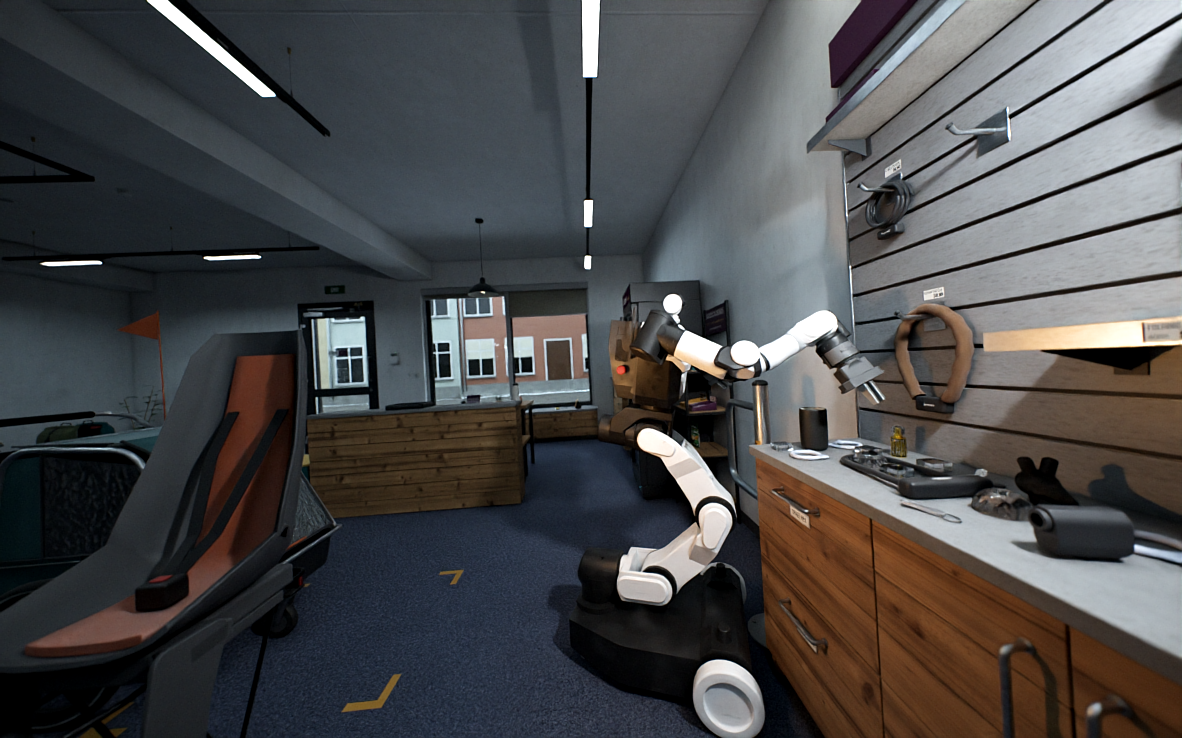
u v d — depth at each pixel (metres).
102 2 1.557
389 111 2.291
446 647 1.422
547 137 2.638
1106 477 0.654
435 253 5.030
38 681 0.527
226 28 1.701
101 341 4.826
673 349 1.072
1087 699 0.416
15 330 4.102
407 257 4.661
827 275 1.413
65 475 1.392
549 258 5.521
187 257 4.646
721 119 2.337
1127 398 0.623
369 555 2.195
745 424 2.233
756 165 1.919
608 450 4.537
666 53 1.976
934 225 0.944
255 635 1.552
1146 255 0.593
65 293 4.515
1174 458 0.584
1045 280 0.724
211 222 3.696
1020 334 0.607
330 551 2.275
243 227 3.856
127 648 0.529
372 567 2.054
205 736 0.557
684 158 3.014
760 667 1.250
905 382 1.015
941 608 0.589
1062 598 0.421
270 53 1.842
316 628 1.574
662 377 1.231
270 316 5.266
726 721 1.026
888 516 0.663
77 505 1.360
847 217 1.246
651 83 2.183
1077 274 0.677
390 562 2.098
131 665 0.535
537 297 5.577
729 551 2.010
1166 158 0.568
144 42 1.747
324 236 3.563
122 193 2.998
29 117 2.174
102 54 1.728
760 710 0.988
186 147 2.132
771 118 1.749
